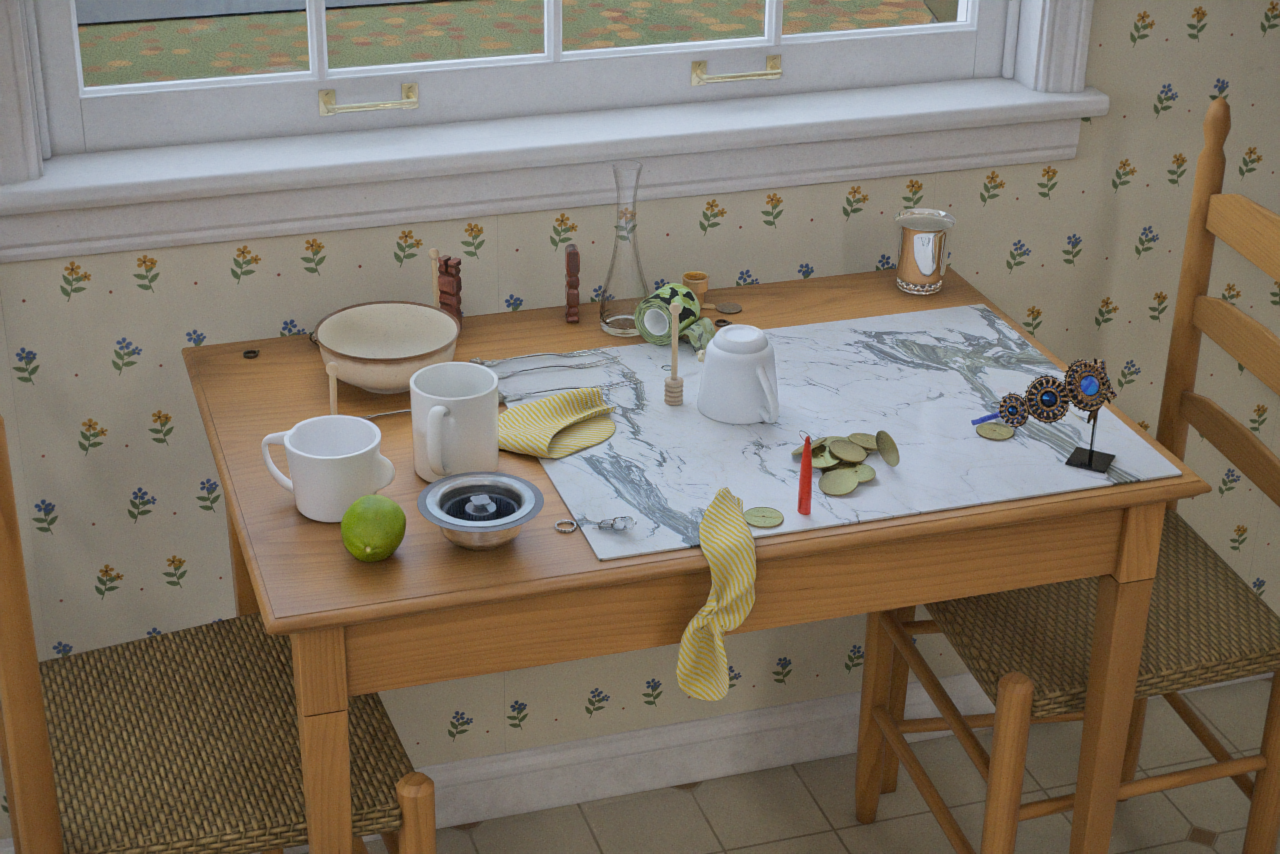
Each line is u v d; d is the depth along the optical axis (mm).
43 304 2269
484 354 2276
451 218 2365
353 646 1858
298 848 2669
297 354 2268
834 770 2855
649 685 2748
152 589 2459
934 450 2083
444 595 1827
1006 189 2589
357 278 2370
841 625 2805
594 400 2144
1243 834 2744
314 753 1884
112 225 2241
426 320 2249
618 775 2780
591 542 1906
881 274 2502
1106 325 2727
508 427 2109
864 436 2089
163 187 2209
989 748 2908
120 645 2276
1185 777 2355
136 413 2357
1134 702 2726
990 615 2364
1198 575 2453
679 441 2091
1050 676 2254
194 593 2479
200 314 2330
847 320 2369
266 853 2535
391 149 2305
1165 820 2768
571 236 2431
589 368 2242
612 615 1931
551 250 2431
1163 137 2629
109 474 2379
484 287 2425
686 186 2438
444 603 1824
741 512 1931
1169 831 2747
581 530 1929
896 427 2128
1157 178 2653
